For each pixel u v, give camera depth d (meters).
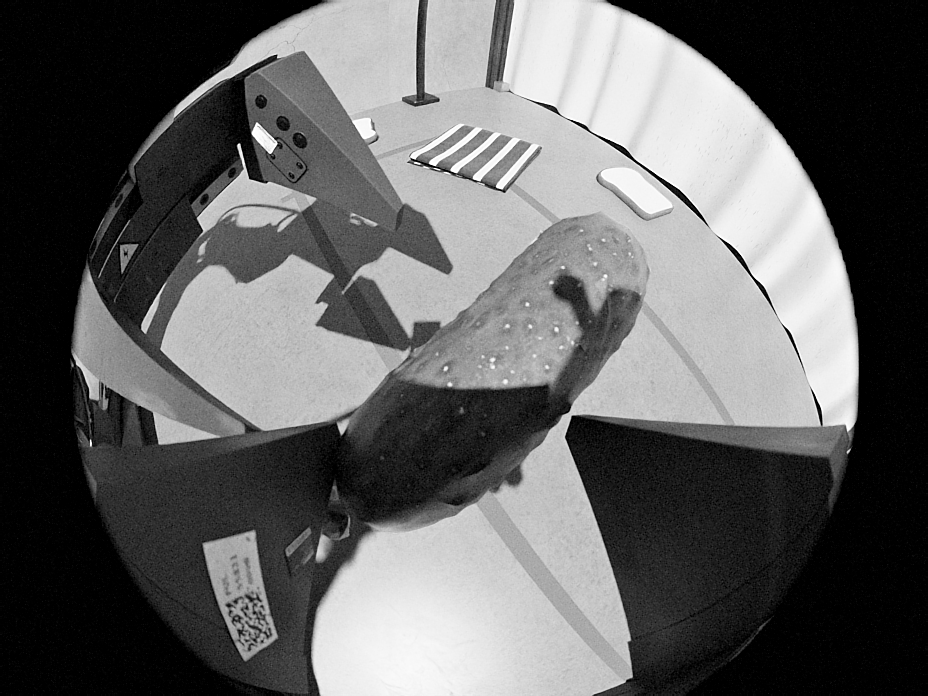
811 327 0.265
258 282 0.286
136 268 0.061
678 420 0.256
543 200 0.355
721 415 0.260
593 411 0.255
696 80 0.180
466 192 0.351
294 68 0.055
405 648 0.172
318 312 0.275
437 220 0.328
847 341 0.134
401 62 0.844
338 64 0.771
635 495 0.059
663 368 0.275
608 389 0.263
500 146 0.391
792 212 0.199
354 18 0.497
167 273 0.084
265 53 0.419
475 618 0.187
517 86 0.511
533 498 0.226
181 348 0.251
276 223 0.322
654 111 0.330
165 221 0.067
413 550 0.206
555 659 0.170
